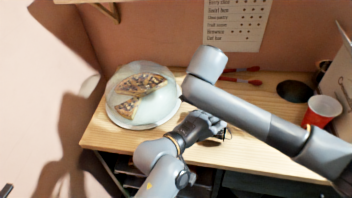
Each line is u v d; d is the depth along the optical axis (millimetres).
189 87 464
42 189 775
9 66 607
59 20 783
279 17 722
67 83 857
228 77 851
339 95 623
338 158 357
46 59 739
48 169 795
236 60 885
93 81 1043
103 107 874
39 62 710
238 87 842
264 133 411
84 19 902
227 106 434
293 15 707
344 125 593
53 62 772
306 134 384
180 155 521
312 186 639
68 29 835
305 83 809
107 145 754
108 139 770
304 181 616
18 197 676
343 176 352
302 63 829
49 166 799
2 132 604
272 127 403
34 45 685
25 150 687
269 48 813
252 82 827
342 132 600
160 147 484
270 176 651
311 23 713
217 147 691
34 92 701
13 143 642
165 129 763
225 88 848
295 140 387
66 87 853
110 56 1026
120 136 771
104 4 830
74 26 868
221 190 1123
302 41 765
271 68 877
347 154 354
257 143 680
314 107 662
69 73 864
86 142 775
